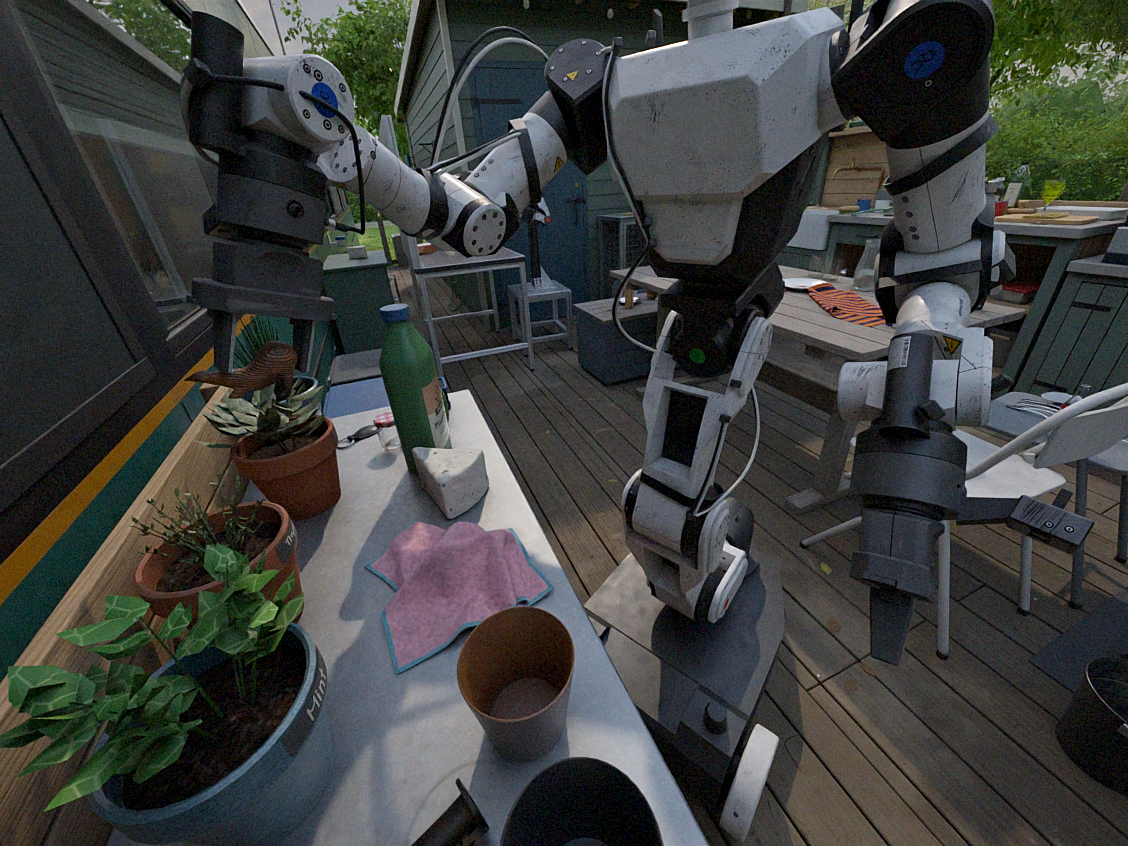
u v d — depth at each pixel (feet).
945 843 2.784
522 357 11.030
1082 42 37.148
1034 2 47.440
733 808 2.631
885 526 1.253
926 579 1.144
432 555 1.531
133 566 1.335
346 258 9.050
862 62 1.388
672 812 1.010
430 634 1.442
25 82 1.775
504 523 1.908
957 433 4.327
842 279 6.421
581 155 2.308
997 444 6.628
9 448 1.332
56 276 1.695
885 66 1.371
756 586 3.963
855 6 1.655
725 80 1.520
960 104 1.415
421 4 10.481
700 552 2.594
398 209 1.745
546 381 9.630
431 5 10.469
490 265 8.800
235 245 1.271
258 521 1.549
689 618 3.715
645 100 1.719
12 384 1.395
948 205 1.645
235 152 1.208
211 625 0.918
